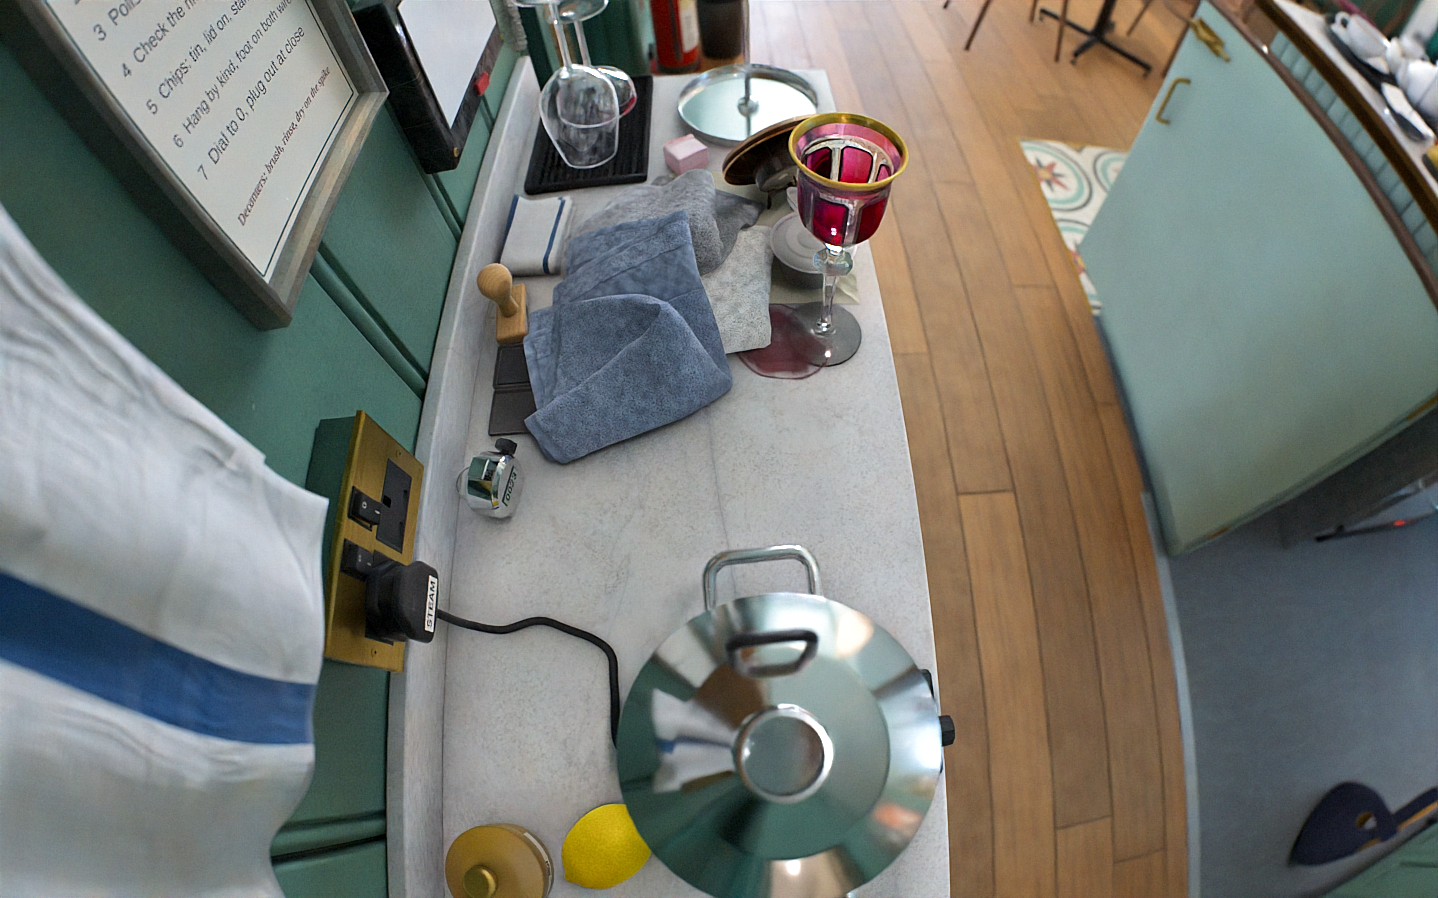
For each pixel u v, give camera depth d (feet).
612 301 1.678
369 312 1.372
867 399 1.756
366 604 1.084
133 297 0.645
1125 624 4.212
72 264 0.522
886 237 5.737
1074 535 4.520
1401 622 3.838
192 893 0.451
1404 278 1.798
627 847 1.198
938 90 6.691
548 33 2.479
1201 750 3.751
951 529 4.607
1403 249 1.765
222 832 0.517
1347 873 3.026
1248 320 3.090
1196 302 3.599
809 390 1.776
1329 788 3.399
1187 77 3.079
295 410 1.068
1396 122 1.702
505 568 1.620
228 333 0.868
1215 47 2.672
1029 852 3.635
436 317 1.709
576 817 1.366
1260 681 3.887
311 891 0.883
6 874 0.222
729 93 2.320
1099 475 4.695
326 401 1.175
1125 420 4.872
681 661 0.979
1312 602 4.072
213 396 0.836
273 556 0.676
